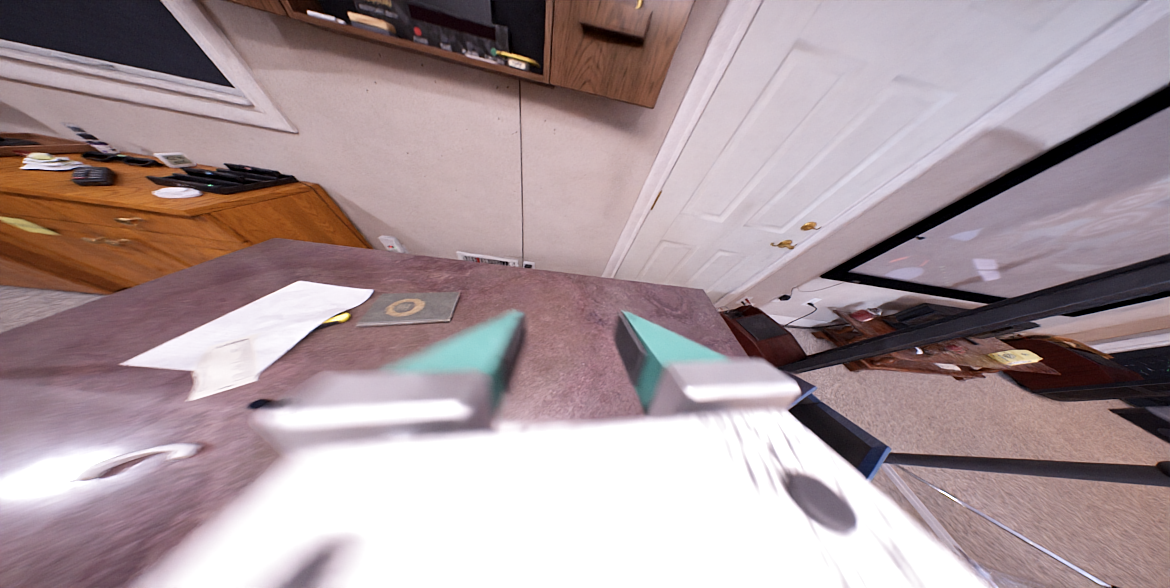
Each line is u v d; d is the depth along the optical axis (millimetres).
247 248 626
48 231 684
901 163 782
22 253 779
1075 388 1567
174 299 469
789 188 873
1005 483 1087
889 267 1227
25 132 716
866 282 1305
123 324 413
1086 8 498
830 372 1486
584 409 446
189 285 501
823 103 656
